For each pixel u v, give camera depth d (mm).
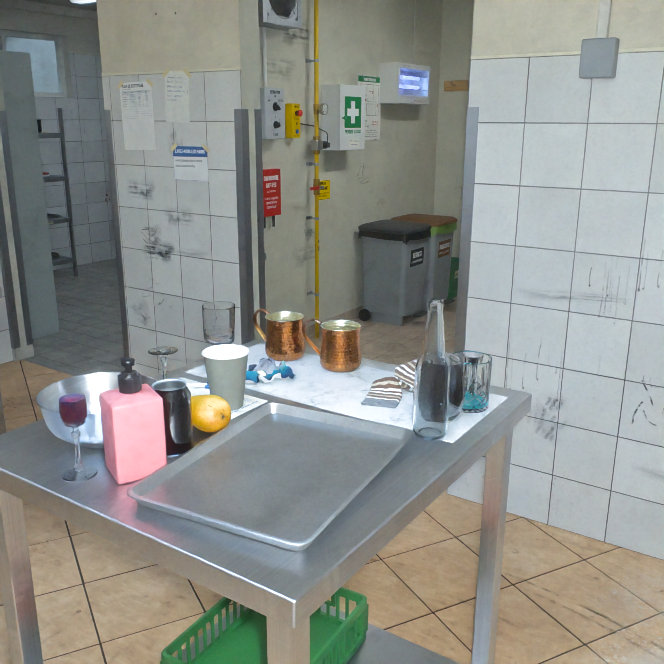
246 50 2940
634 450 2386
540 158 2337
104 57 3351
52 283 4869
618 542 2491
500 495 1483
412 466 1150
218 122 3055
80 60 6895
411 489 1078
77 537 2539
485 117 2407
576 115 2245
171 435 1156
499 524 1503
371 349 4628
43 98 6641
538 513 2638
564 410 2490
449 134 5914
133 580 2303
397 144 5464
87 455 1184
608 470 2452
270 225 4362
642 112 2139
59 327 5093
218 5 2918
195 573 917
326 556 912
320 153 4666
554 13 2215
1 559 1258
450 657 1978
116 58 3309
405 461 1167
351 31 4732
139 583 2289
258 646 1720
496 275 2515
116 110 3384
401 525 1035
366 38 4890
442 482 1138
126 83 3299
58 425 1155
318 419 1312
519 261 2457
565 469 2539
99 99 7141
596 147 2234
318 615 1819
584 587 2276
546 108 2290
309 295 4822
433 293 5458
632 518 2444
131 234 3526
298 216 4580
